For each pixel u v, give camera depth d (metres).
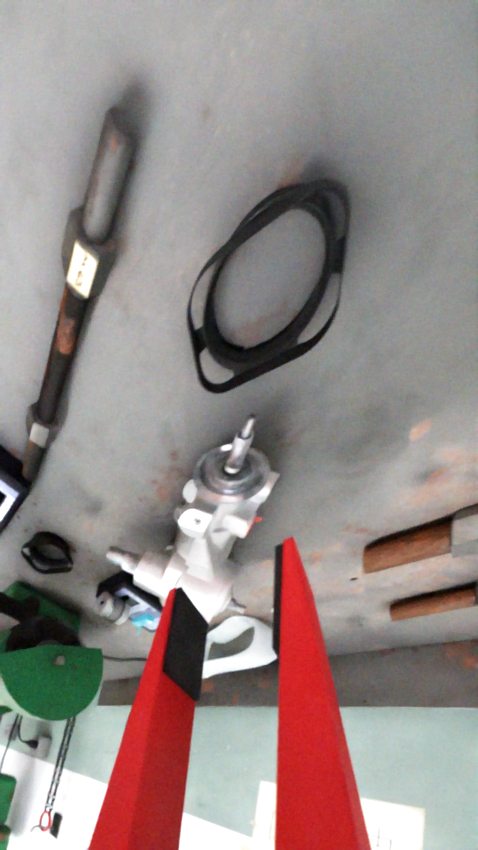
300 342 0.174
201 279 0.161
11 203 0.153
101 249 0.149
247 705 0.585
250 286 0.159
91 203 0.138
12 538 0.412
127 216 0.148
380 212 0.131
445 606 0.306
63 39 0.115
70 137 0.133
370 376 0.180
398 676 0.419
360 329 0.164
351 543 0.289
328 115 0.116
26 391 0.234
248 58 0.110
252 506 0.237
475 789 0.361
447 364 0.168
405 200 0.128
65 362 0.197
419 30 0.100
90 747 1.033
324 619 0.409
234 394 0.204
